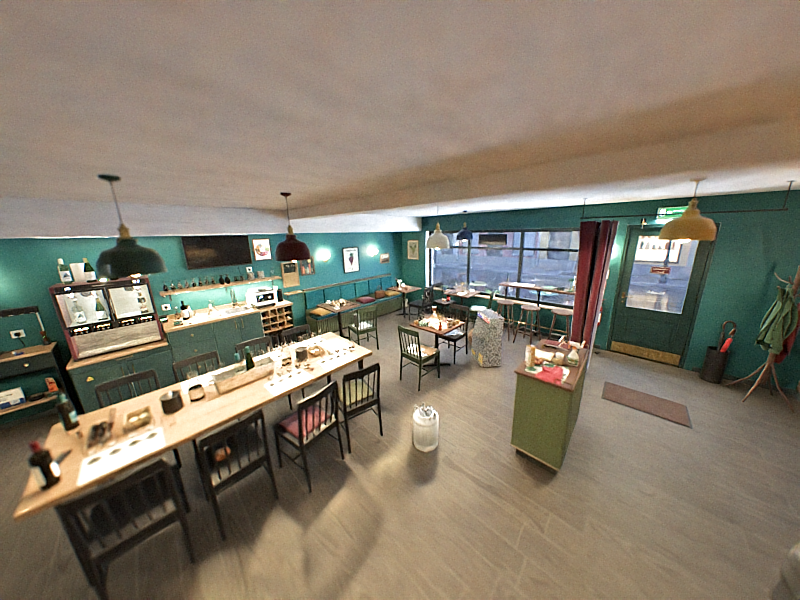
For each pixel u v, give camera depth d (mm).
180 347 3504
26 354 2711
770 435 2548
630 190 2732
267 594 1498
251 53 561
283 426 2204
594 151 1329
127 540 1418
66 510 1212
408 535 1781
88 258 3138
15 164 1317
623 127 1018
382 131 1012
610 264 4165
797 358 3077
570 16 480
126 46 529
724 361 3329
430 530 1809
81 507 1244
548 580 1533
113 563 1651
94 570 1334
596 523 1826
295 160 1379
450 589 1505
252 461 1888
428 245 3520
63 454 1600
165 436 1755
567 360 2386
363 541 1752
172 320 3737
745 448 2407
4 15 446
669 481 2114
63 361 3096
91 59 564
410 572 1585
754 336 3276
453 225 6065
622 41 547
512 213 5084
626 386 3406
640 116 919
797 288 2748
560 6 458
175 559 1669
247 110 817
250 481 2198
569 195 3045
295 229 4267
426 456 2411
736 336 3381
